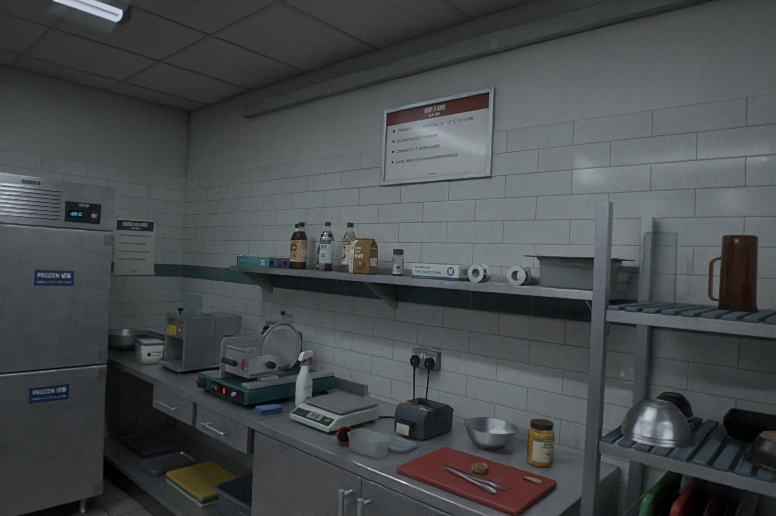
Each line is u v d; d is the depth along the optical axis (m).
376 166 2.800
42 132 3.434
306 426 2.211
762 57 1.658
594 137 2.025
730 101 1.717
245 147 3.652
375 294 2.766
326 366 2.997
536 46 2.204
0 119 3.250
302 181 3.212
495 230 2.303
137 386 3.964
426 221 2.560
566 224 2.088
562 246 2.095
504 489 1.606
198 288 4.005
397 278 2.300
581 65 2.070
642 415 1.466
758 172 1.657
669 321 1.374
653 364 1.848
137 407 3.966
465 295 2.392
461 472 1.721
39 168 3.429
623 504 1.891
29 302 2.725
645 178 1.893
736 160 1.700
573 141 2.081
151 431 3.888
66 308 2.863
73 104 3.571
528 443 1.908
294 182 3.265
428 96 2.584
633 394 1.839
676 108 1.830
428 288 2.535
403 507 1.683
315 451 1.978
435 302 2.504
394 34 2.626
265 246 3.441
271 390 2.486
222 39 2.770
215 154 3.921
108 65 3.220
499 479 1.694
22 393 2.707
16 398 2.686
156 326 4.067
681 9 1.827
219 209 3.847
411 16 2.422
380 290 2.563
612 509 1.864
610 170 1.979
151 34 2.735
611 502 1.852
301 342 2.972
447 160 2.482
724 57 1.732
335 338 2.957
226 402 2.507
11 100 3.291
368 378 2.774
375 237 2.783
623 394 1.912
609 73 1.994
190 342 3.059
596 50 2.031
